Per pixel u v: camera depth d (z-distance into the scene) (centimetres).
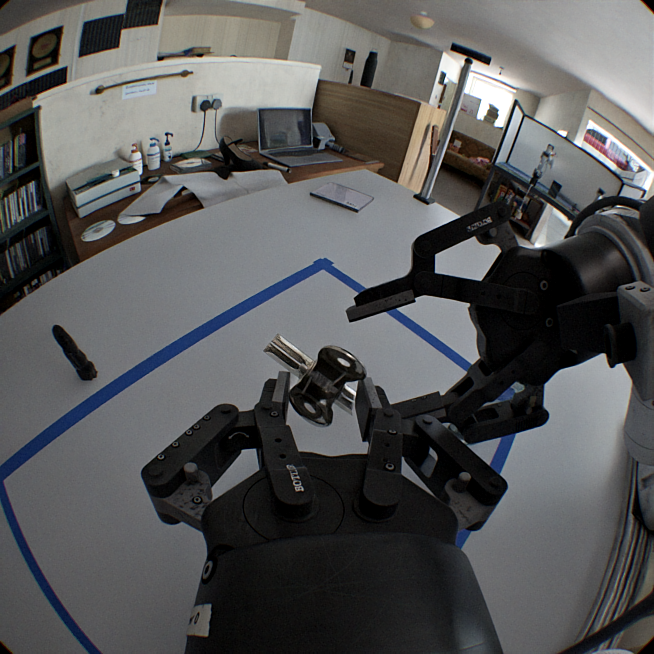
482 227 13.5
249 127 134.9
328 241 61.4
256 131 140.1
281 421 12.4
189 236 55.3
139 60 185.3
